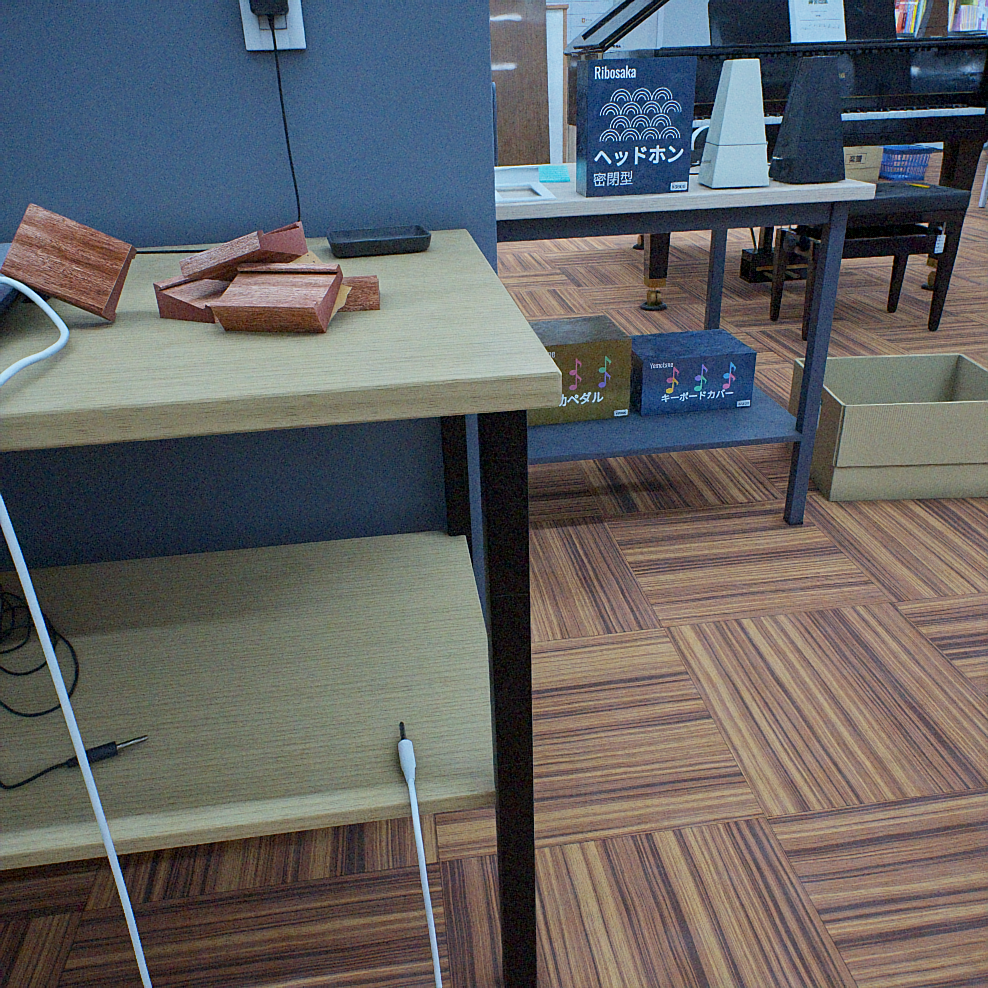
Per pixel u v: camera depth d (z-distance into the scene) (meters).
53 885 1.102
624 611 1.612
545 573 1.743
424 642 1.046
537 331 1.910
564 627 1.572
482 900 1.060
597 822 1.163
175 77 1.016
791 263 3.752
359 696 0.959
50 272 0.718
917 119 3.262
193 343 0.682
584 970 0.973
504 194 1.594
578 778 1.237
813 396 1.752
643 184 1.519
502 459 0.647
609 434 1.824
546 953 0.994
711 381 1.897
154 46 0.999
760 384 2.718
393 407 0.585
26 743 0.908
